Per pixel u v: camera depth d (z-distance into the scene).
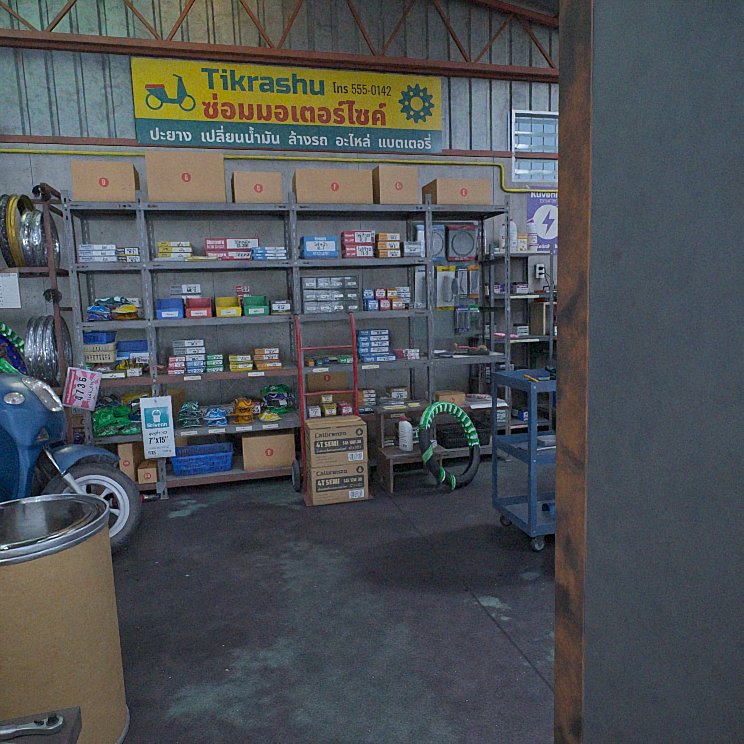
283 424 3.747
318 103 4.491
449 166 4.817
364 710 1.682
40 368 3.273
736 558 0.206
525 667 1.852
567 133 0.287
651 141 0.233
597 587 0.289
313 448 3.335
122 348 3.738
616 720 0.281
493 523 3.040
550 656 1.904
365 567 2.587
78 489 2.740
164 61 4.190
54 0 4.024
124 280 4.300
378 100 4.604
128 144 4.201
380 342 4.138
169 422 3.533
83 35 3.972
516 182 4.983
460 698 1.718
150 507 3.466
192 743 1.577
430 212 3.825
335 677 1.835
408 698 1.726
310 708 1.698
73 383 3.351
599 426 0.279
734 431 0.203
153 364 3.506
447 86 4.809
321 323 4.707
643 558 0.254
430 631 2.071
